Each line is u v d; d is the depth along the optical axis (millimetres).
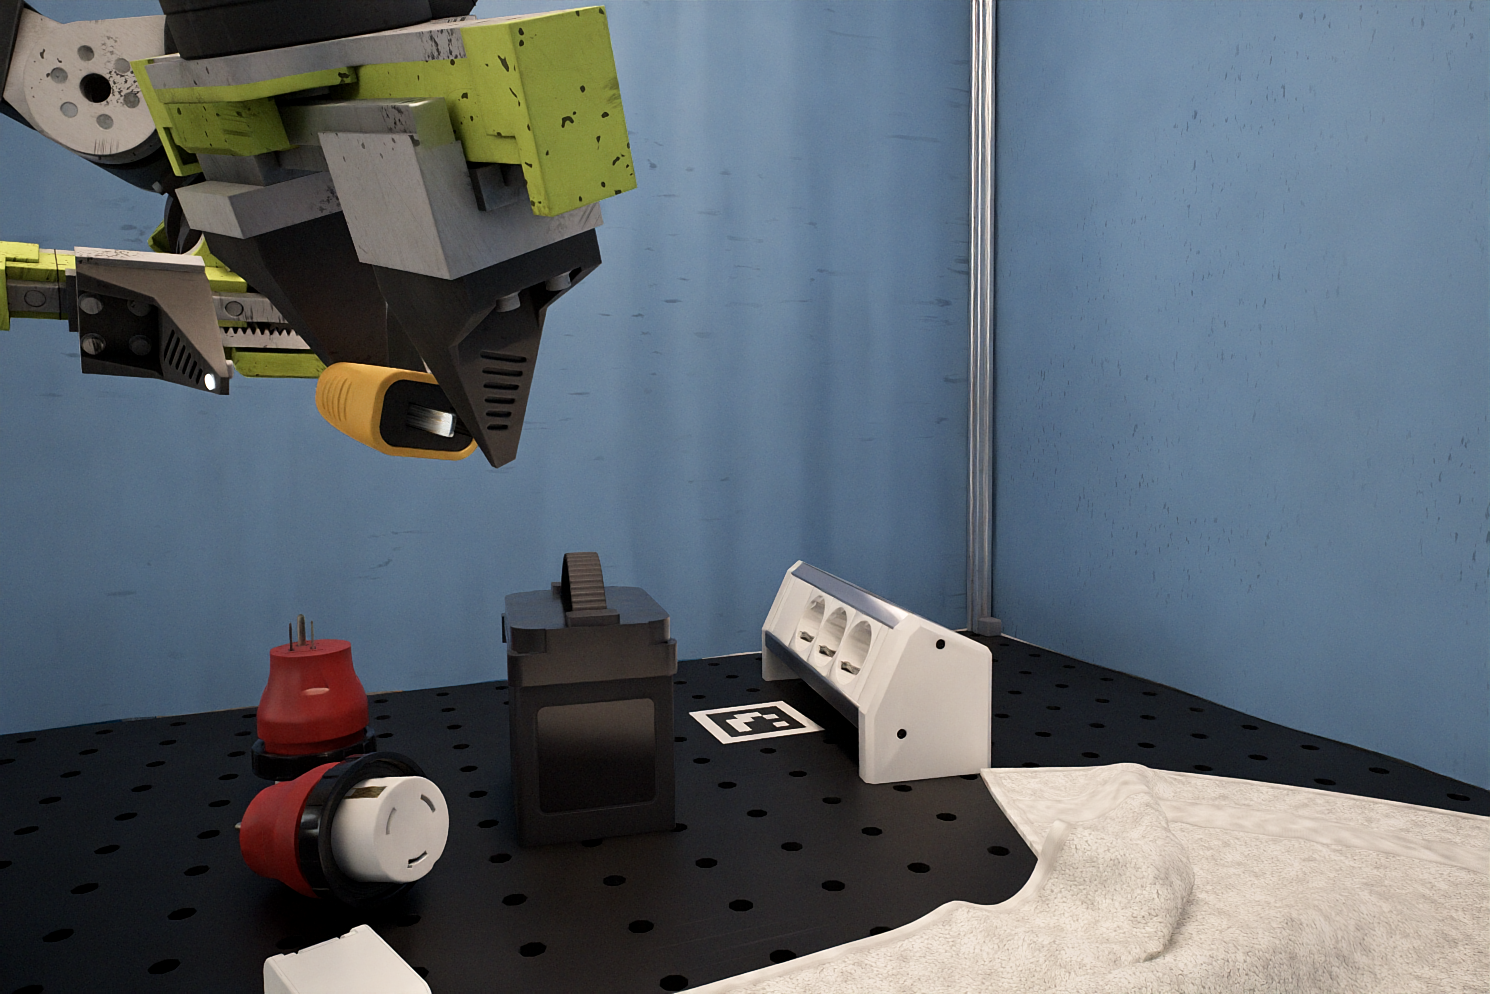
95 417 781
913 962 422
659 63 932
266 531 829
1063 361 970
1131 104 873
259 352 384
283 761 598
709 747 716
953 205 1064
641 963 431
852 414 1036
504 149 180
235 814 603
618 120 182
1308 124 711
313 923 470
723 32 953
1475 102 611
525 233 202
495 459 252
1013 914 461
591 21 173
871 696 641
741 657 987
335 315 278
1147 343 869
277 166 257
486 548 900
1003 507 1072
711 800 616
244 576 827
